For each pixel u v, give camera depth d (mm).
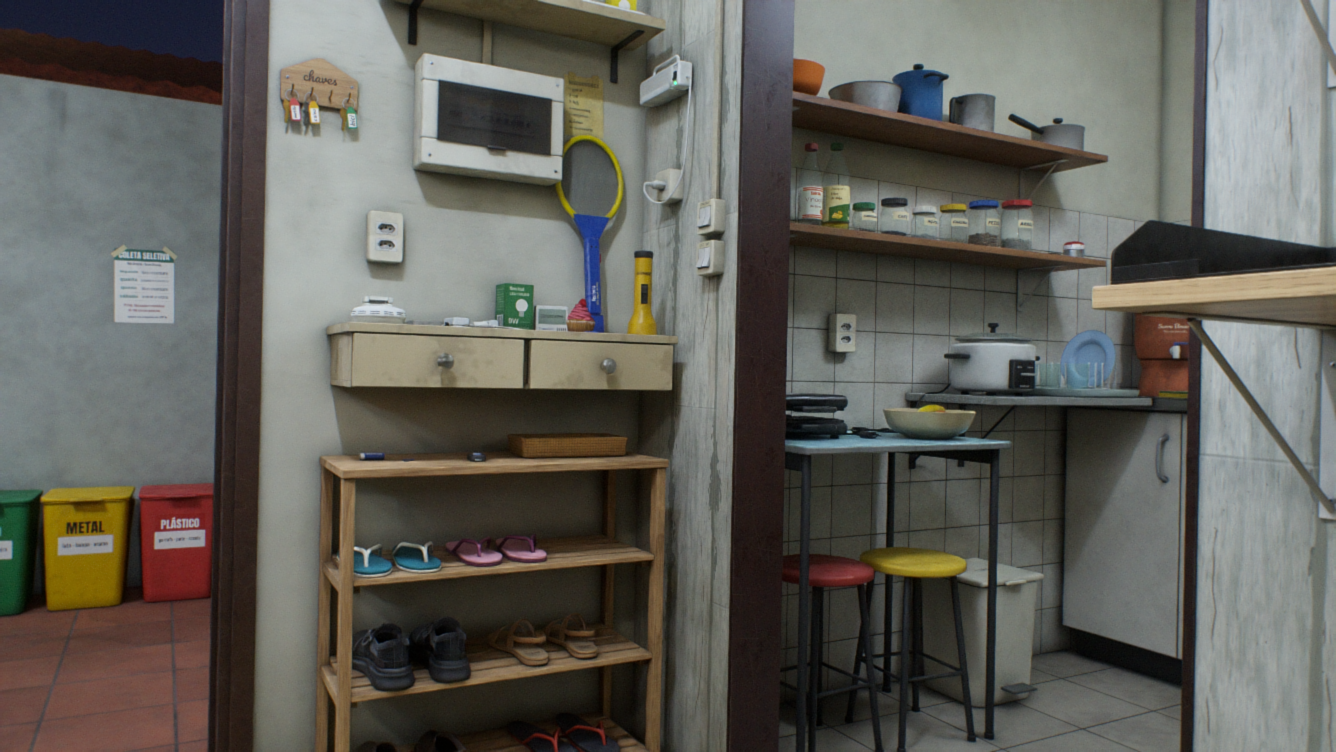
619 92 2316
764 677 1981
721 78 2026
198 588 3559
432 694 2103
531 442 2005
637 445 2349
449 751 2007
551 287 2233
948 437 2338
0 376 3522
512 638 2012
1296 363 988
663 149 2261
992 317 2961
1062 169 3016
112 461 3701
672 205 2215
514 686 2197
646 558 2043
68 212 3623
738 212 1951
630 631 2344
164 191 3781
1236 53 1050
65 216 3618
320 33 1974
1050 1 3080
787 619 2581
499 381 1895
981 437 2941
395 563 1887
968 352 2641
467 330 1859
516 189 2188
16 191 3541
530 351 1930
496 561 1899
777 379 1991
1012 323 3005
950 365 2737
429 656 1898
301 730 1968
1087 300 3183
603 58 2294
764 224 1971
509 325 2095
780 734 2347
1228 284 697
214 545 1942
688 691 2102
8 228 3530
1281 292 664
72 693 2526
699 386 2086
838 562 2271
